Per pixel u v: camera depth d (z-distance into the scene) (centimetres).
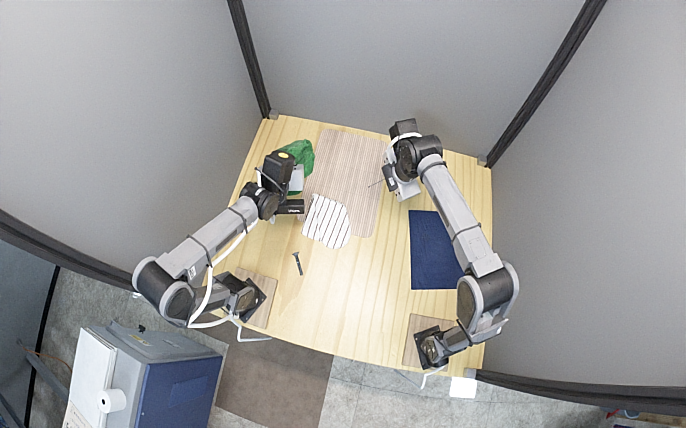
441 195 45.5
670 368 15.2
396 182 66.9
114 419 58.8
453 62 65.3
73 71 26.8
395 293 77.7
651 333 20.1
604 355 27.9
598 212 37.4
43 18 18.9
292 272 80.4
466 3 50.5
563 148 51.0
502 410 122.2
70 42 24.6
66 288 147.2
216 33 60.6
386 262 81.3
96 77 31.5
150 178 50.2
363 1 57.5
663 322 18.5
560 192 50.7
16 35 15.9
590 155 41.2
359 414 126.7
